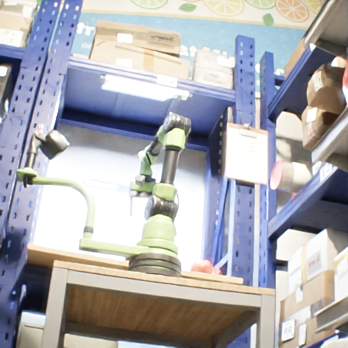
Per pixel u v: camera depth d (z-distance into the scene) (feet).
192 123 8.351
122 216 8.073
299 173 6.202
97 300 4.732
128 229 8.006
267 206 7.132
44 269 5.887
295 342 5.818
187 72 7.805
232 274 6.378
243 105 7.513
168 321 5.126
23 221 6.061
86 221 5.054
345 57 4.666
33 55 7.078
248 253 6.695
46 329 3.874
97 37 7.772
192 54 9.710
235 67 7.883
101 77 7.249
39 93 6.842
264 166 7.060
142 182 5.751
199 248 8.142
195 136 8.544
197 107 8.006
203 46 9.858
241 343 6.027
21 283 5.739
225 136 8.686
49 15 7.441
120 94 7.806
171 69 7.724
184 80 7.472
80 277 4.105
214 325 5.141
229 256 6.559
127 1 9.938
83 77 7.594
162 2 10.128
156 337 5.519
